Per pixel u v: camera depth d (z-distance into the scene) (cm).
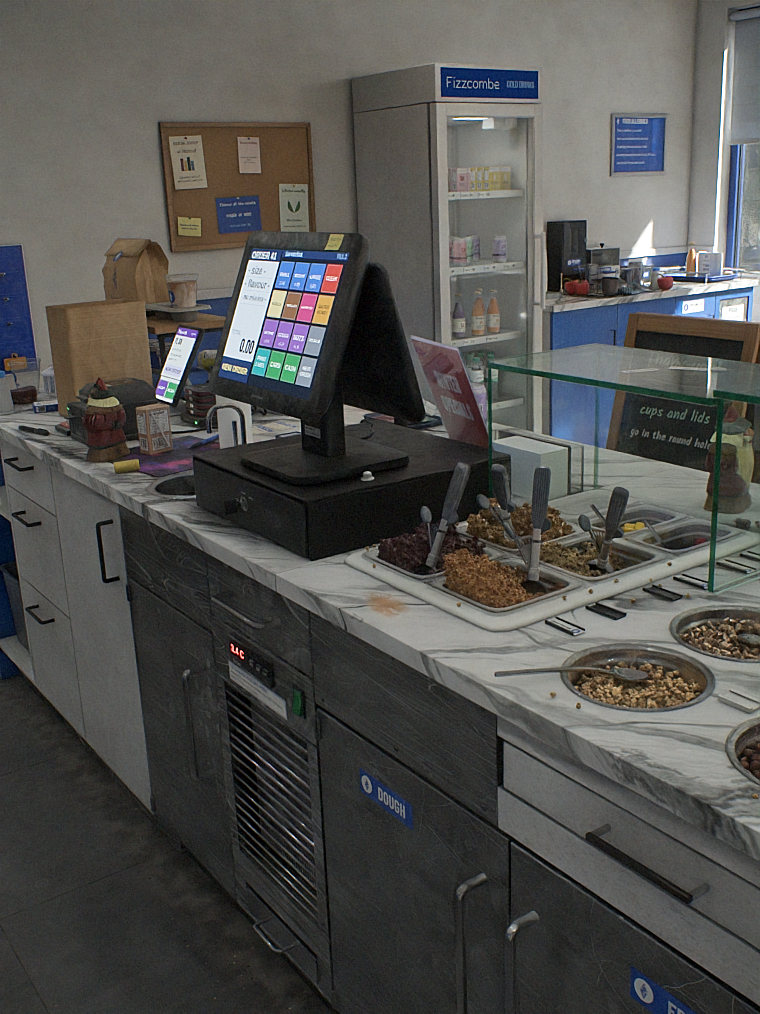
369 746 151.6
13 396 302.3
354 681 151.5
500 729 125.1
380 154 472.3
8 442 277.5
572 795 116.6
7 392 293.1
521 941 130.1
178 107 437.0
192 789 215.0
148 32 423.3
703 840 101.8
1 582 332.3
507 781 126.0
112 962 211.7
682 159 618.1
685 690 122.7
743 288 587.8
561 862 120.5
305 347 163.9
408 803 145.8
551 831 120.9
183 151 440.9
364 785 155.1
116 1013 198.4
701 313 571.6
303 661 163.4
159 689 219.4
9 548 331.5
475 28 514.2
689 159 621.5
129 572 220.5
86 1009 199.6
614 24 565.5
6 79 396.5
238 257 467.0
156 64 427.9
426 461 182.6
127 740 244.0
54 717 313.1
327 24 468.1
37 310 421.2
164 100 432.9
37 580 280.8
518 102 460.0
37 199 412.1
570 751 112.0
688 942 106.2
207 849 214.7
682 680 125.0
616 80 574.9
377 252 488.7
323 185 484.0
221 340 185.7
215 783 203.9
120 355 281.4
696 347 363.3
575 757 111.5
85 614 251.6
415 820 145.2
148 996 202.3
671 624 136.1
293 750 183.2
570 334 517.7
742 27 583.2
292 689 168.4
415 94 444.5
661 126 601.6
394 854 151.8
